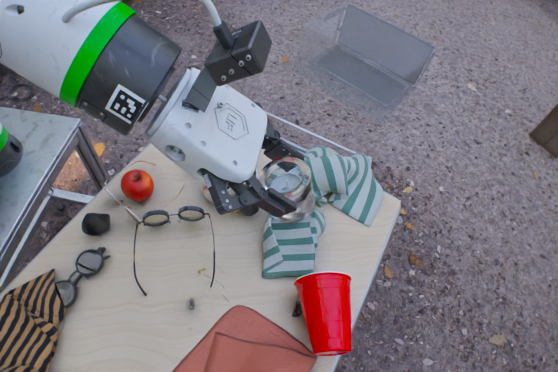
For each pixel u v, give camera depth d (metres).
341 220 0.681
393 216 0.691
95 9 0.242
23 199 0.779
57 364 0.508
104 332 0.542
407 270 1.352
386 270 1.348
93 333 0.540
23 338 0.511
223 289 0.592
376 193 0.712
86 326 0.545
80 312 0.558
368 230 0.670
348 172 0.697
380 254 0.643
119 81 0.257
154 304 0.573
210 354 0.528
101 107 0.270
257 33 0.240
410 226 1.469
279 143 0.375
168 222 0.664
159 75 0.265
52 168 0.851
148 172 0.731
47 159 0.850
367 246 0.650
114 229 0.650
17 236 0.758
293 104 1.887
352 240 0.656
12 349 0.499
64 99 0.274
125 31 0.254
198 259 0.622
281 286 0.599
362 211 0.689
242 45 0.234
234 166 0.302
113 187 0.705
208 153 0.292
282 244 0.631
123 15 0.257
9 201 0.774
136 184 0.646
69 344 0.527
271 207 0.343
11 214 0.755
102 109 0.272
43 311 0.538
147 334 0.544
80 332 0.539
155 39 0.270
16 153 0.832
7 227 0.735
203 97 0.286
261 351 0.524
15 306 0.535
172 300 0.578
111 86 0.257
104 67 0.250
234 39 0.245
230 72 0.246
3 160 0.798
